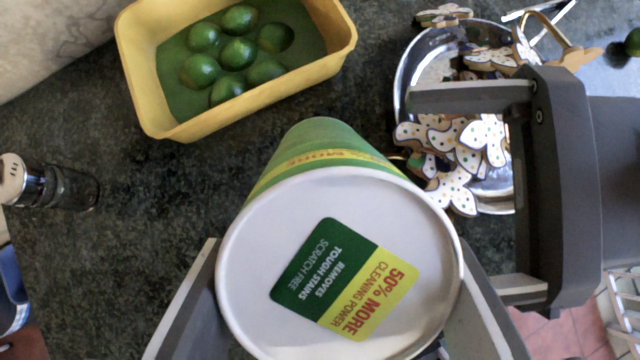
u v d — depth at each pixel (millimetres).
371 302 90
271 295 89
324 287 89
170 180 405
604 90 449
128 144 409
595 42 461
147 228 396
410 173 417
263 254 86
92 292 381
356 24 441
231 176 409
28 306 1081
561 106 128
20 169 257
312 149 112
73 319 374
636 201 121
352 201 84
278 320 91
